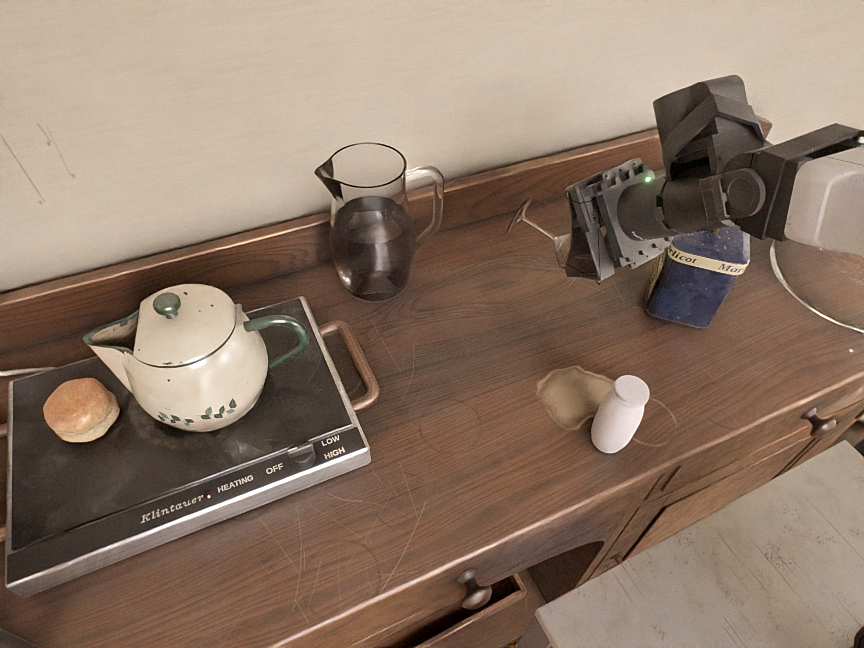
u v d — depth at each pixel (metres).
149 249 0.751
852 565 0.599
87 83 0.588
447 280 0.824
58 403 0.574
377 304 0.790
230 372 0.554
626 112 0.940
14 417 0.609
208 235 0.773
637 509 0.837
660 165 1.006
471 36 0.730
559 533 0.719
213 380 0.544
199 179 0.712
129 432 0.601
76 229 0.691
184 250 0.740
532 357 0.738
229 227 0.778
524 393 0.702
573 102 0.877
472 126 0.830
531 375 0.719
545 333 0.764
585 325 0.775
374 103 0.739
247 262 0.780
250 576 0.556
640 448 0.657
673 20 0.847
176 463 0.580
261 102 0.677
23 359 0.715
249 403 0.597
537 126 0.881
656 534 1.053
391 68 0.715
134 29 0.572
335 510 0.600
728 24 0.898
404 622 0.731
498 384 0.709
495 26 0.734
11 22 0.528
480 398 0.695
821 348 0.760
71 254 0.711
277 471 0.580
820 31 0.998
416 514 0.600
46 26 0.541
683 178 0.505
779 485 0.655
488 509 0.605
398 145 0.799
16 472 0.570
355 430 0.613
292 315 0.712
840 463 0.675
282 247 0.786
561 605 0.566
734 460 0.877
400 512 0.601
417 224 0.862
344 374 0.713
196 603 0.539
